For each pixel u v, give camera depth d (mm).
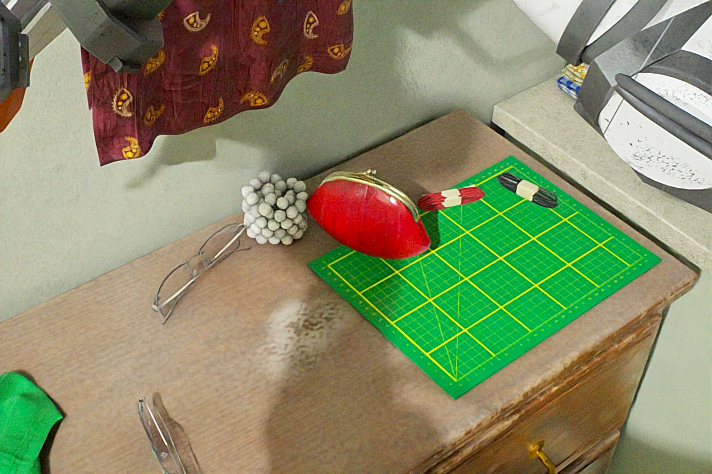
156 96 860
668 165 510
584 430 1127
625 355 1074
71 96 908
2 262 964
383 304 1008
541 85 1378
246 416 906
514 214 1115
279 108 1088
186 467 864
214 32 855
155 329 977
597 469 1241
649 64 474
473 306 1011
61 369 936
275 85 923
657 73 472
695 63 470
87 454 870
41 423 873
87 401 911
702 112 466
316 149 1165
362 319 997
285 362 953
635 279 1053
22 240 965
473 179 1157
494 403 927
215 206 1110
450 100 1278
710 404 1261
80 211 991
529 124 1311
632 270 1058
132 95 828
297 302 1010
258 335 976
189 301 1005
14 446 844
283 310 1001
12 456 834
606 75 479
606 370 1063
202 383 931
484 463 990
